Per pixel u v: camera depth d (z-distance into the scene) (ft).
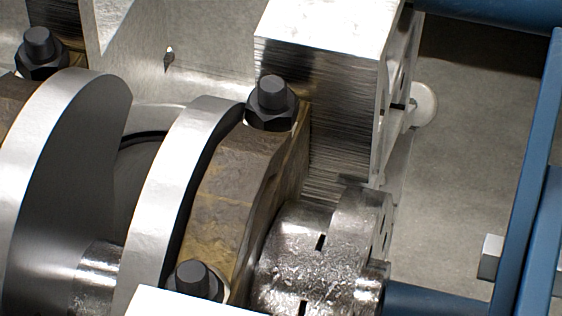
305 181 1.733
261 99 1.565
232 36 2.000
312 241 1.519
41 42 1.609
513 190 5.690
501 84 6.143
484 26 6.422
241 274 1.447
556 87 1.650
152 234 1.418
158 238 1.416
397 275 5.370
